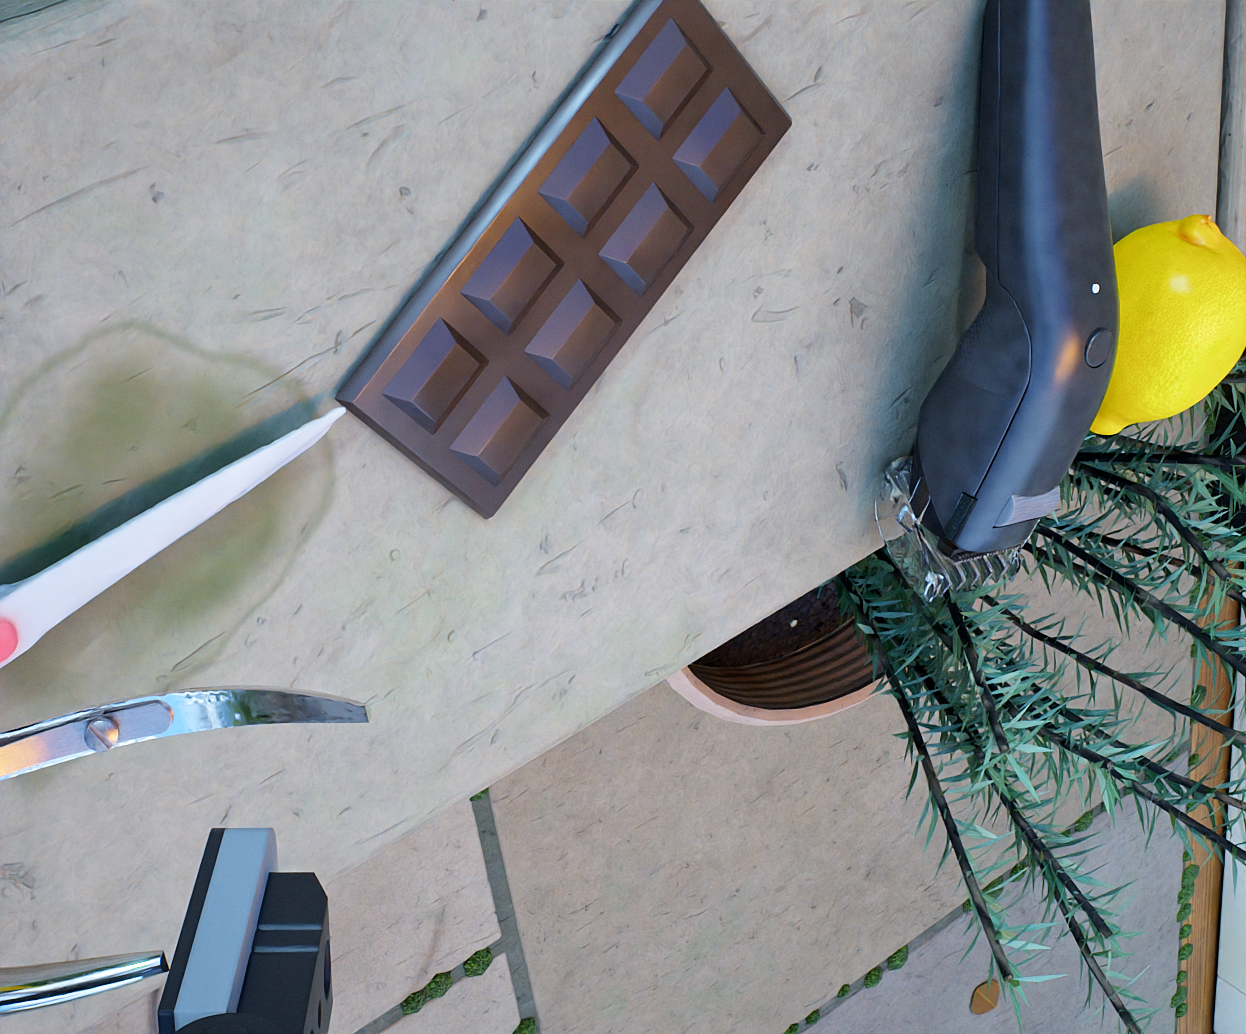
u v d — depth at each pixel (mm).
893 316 612
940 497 608
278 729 531
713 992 1687
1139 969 2137
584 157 505
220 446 484
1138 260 632
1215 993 2263
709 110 526
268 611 513
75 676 486
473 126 491
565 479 557
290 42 452
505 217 501
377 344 497
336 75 462
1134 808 1992
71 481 461
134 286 453
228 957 212
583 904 1538
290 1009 211
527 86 496
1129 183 655
